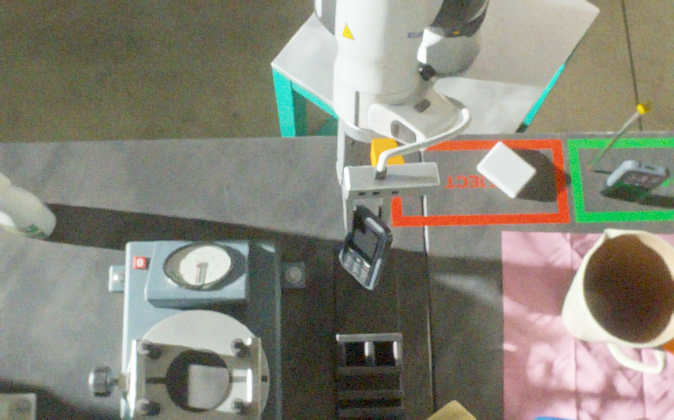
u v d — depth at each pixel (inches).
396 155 31.25
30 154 47.84
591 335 41.22
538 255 46.83
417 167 32.98
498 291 46.29
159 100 86.97
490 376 45.00
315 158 48.17
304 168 47.99
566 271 46.60
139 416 40.42
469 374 45.01
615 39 90.20
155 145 48.16
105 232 46.69
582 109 87.82
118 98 86.93
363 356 44.68
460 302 46.08
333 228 47.06
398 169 32.88
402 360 43.29
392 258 46.19
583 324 40.53
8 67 87.64
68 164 47.73
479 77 55.56
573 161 48.48
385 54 32.22
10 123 85.91
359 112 34.33
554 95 88.18
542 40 56.43
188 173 47.75
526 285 46.34
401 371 43.11
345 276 45.85
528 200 47.78
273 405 42.18
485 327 45.73
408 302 46.01
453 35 51.33
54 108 86.47
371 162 37.42
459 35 51.45
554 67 55.90
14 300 45.51
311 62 55.57
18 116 86.14
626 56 89.67
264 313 43.45
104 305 45.56
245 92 87.43
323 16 34.27
